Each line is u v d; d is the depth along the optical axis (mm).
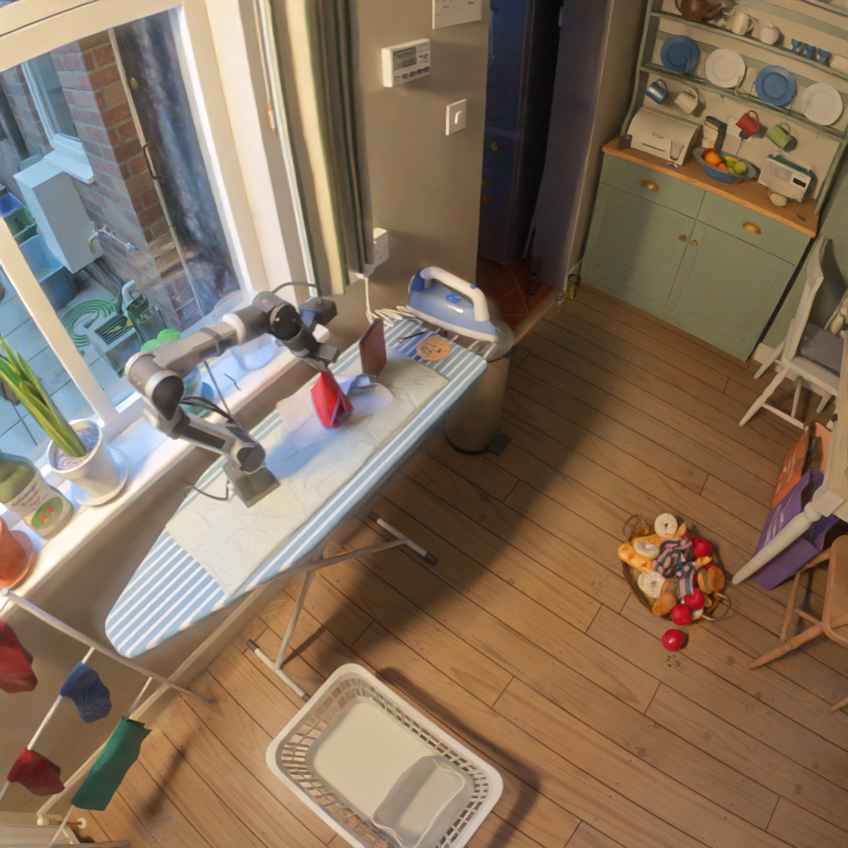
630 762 1391
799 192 1922
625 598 1759
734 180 2061
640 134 2234
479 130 1451
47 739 1067
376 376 1269
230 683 1565
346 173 960
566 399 2371
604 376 2466
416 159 1293
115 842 1123
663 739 1429
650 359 2545
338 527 1943
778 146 1922
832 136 1732
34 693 979
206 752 1409
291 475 1098
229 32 744
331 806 1326
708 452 2168
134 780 1321
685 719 1464
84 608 1037
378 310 1465
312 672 1604
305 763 1369
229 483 1078
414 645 1671
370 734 1472
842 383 1474
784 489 1875
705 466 2120
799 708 1434
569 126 2212
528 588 1799
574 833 1261
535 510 2005
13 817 999
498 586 1807
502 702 1542
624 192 2389
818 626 1268
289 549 990
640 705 1509
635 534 1882
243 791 1339
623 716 1490
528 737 1465
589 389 2411
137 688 1337
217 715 1492
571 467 2131
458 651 1657
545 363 2521
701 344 2625
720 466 2118
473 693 1564
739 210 2053
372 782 1374
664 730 1448
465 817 1206
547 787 1360
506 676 1598
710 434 2232
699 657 1598
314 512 1041
